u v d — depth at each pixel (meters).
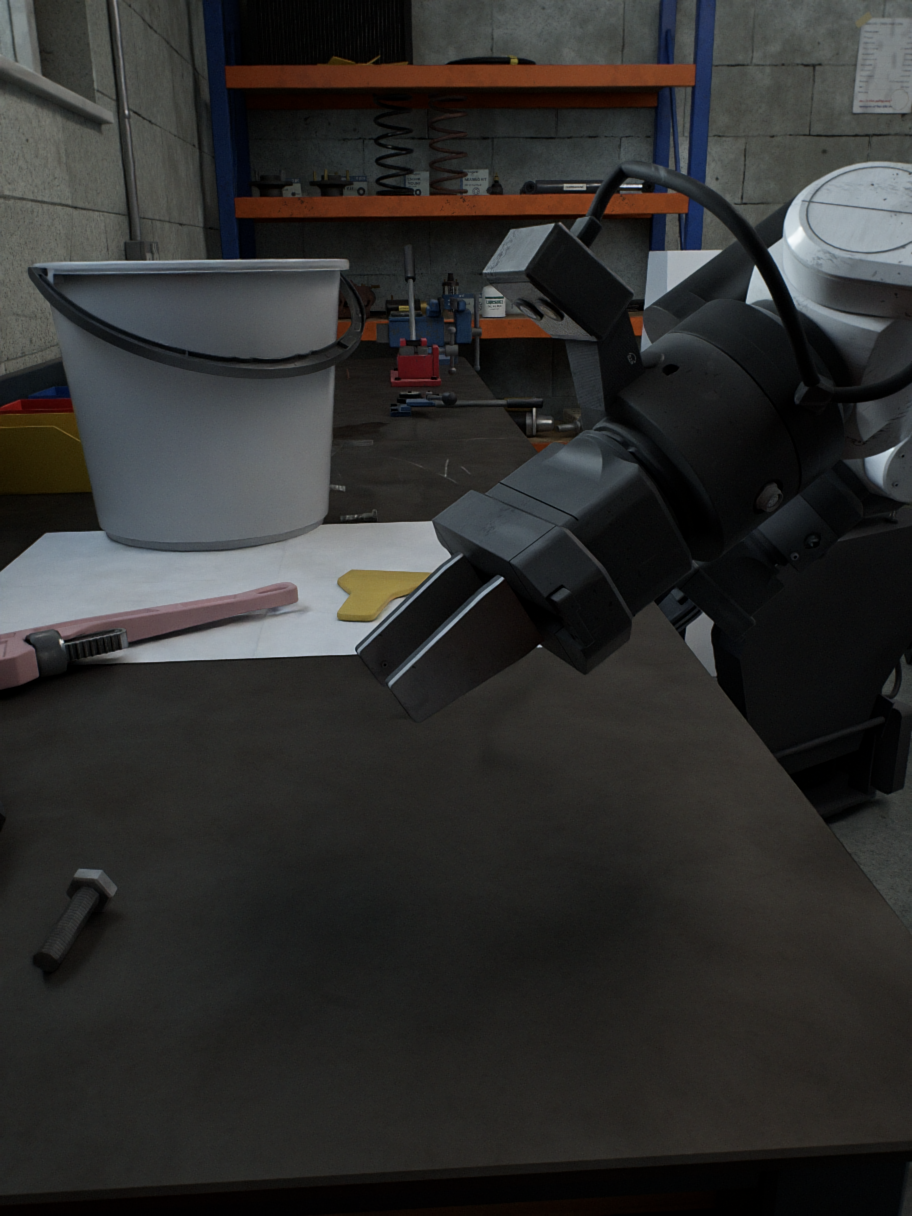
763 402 0.403
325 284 0.924
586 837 0.472
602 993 0.373
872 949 0.394
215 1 3.028
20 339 1.588
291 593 0.767
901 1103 0.323
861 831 2.188
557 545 0.380
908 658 3.076
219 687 0.642
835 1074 0.335
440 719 0.594
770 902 0.423
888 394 0.397
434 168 3.350
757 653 1.832
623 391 0.414
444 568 0.440
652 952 0.394
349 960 0.392
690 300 0.461
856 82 3.679
